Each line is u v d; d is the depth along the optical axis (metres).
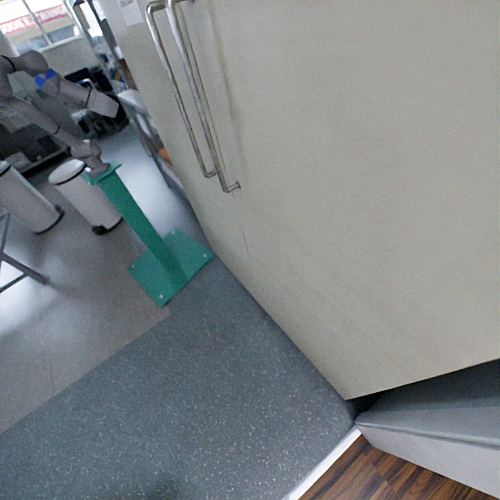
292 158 0.304
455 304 0.215
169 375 1.156
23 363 1.341
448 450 0.349
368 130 0.192
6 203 1.920
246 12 0.217
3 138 3.265
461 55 0.116
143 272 1.615
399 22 0.130
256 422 0.963
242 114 0.336
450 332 0.239
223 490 0.832
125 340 1.324
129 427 1.029
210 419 1.000
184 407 1.049
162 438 0.981
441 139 0.149
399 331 0.320
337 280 0.393
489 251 0.162
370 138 0.195
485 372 0.405
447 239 0.187
